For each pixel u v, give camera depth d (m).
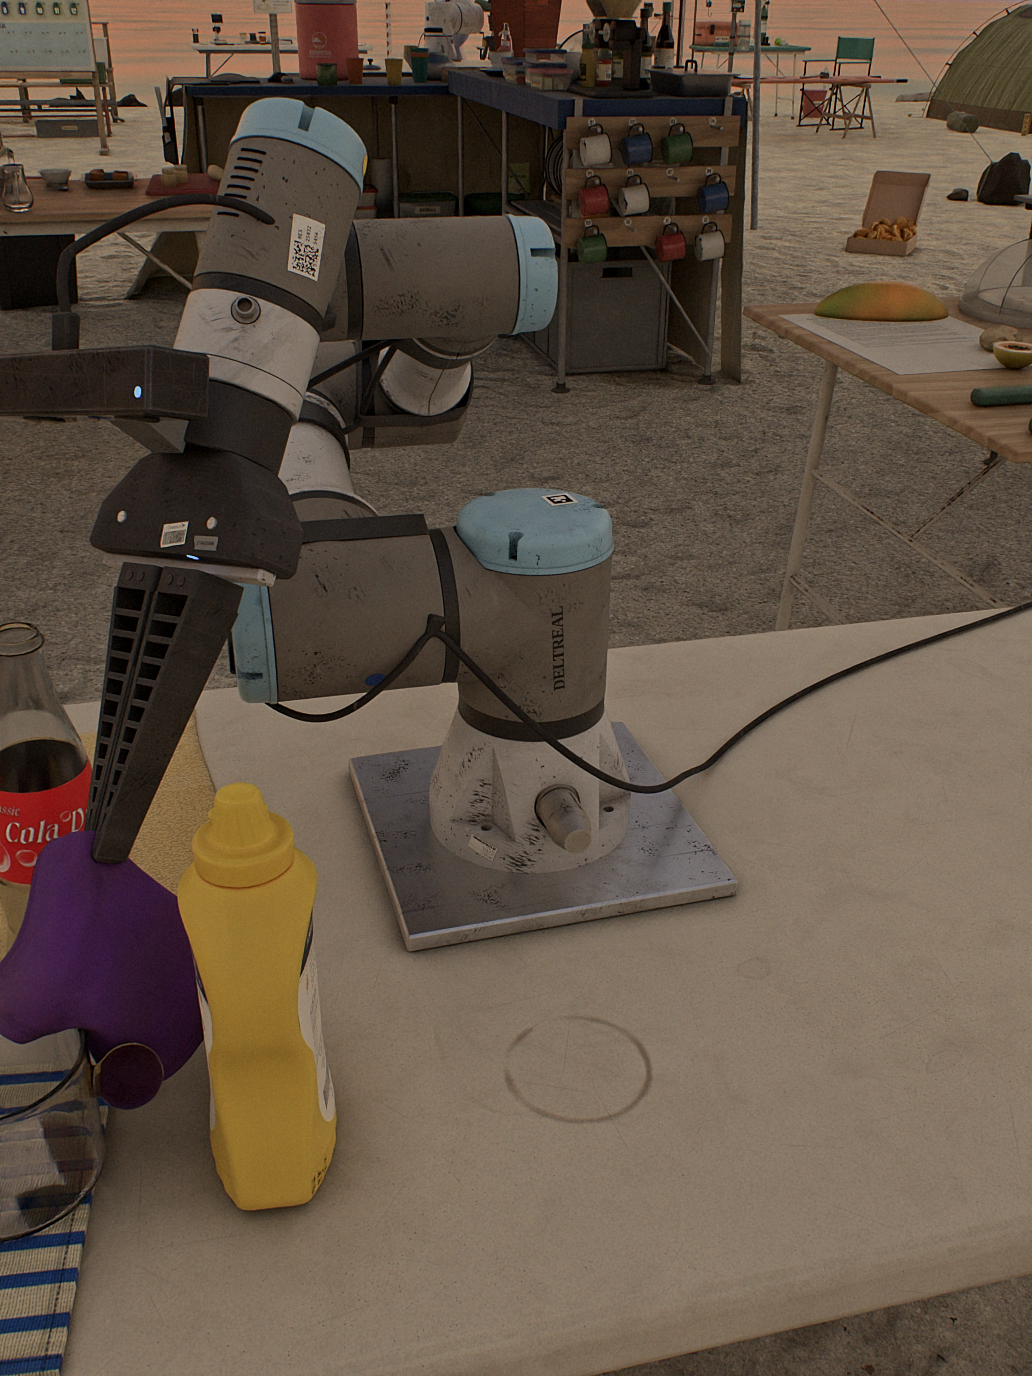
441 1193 0.586
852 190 9.380
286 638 0.690
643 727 0.961
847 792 0.885
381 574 0.704
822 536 3.338
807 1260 0.558
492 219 0.709
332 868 0.802
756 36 7.437
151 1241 0.562
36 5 10.351
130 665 0.586
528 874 0.779
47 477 3.678
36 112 14.565
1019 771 0.912
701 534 3.341
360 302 0.687
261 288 0.584
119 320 5.436
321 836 0.833
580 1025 0.682
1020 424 1.729
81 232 3.316
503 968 0.722
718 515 3.465
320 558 0.704
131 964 0.583
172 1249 0.558
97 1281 0.544
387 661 0.711
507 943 0.741
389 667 0.715
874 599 2.991
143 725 0.573
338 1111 0.628
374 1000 0.698
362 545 0.716
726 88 4.217
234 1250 0.558
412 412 0.877
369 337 0.711
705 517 3.451
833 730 0.960
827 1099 0.638
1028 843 0.834
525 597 0.716
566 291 4.373
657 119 4.135
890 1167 0.602
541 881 0.773
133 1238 0.563
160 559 0.604
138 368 0.504
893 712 0.985
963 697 1.008
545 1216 0.575
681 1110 0.631
